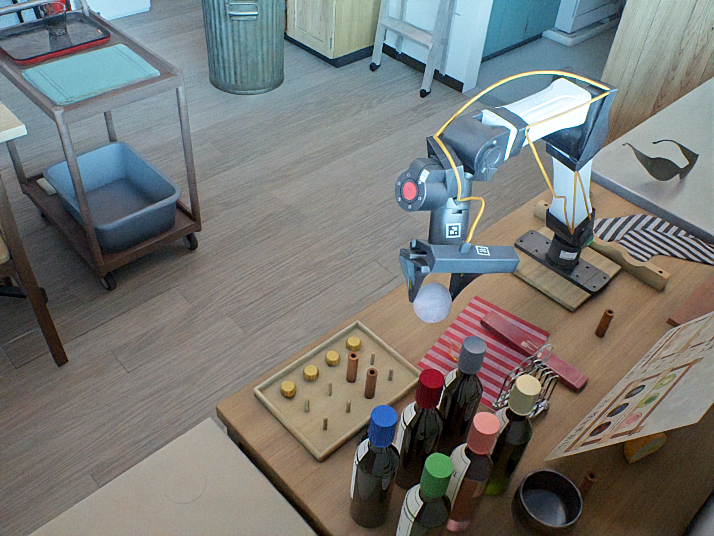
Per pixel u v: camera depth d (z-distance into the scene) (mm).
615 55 2825
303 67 3710
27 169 2854
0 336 2175
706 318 1152
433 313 1007
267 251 2566
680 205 1556
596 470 1045
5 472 1826
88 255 2271
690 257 1443
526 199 2926
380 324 1245
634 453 1033
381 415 811
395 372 1157
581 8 4045
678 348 1098
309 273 2491
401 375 1153
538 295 1330
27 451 1878
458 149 923
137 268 2451
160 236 2400
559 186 1187
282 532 960
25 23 2248
